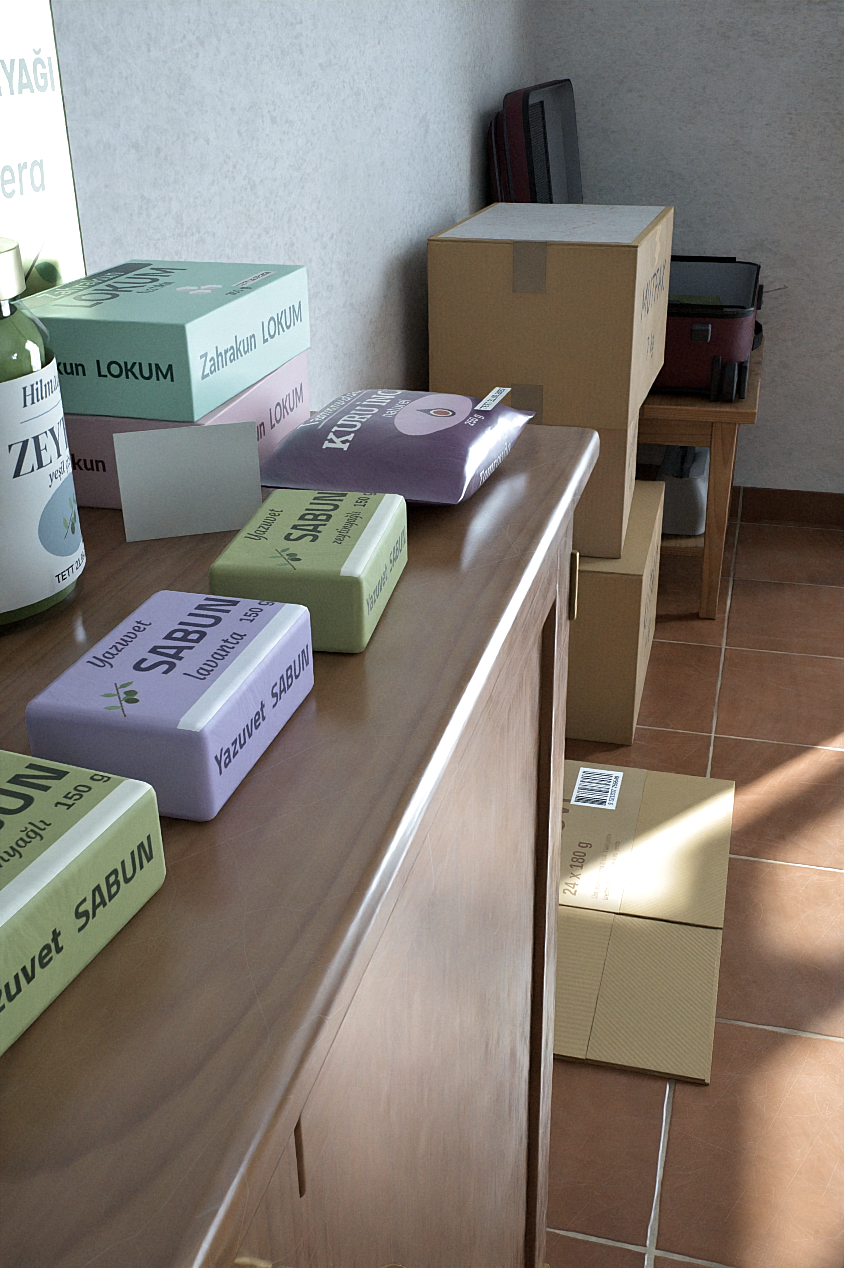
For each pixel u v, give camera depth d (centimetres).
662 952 156.4
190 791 35.7
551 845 77.7
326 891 33.5
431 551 54.8
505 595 50.6
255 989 30.1
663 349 213.0
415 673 44.6
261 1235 30.6
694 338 220.5
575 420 183.1
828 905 165.9
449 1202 59.4
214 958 31.1
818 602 251.2
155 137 108.6
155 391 57.0
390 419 60.4
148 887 32.7
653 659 230.1
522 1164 85.3
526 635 60.4
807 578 262.0
